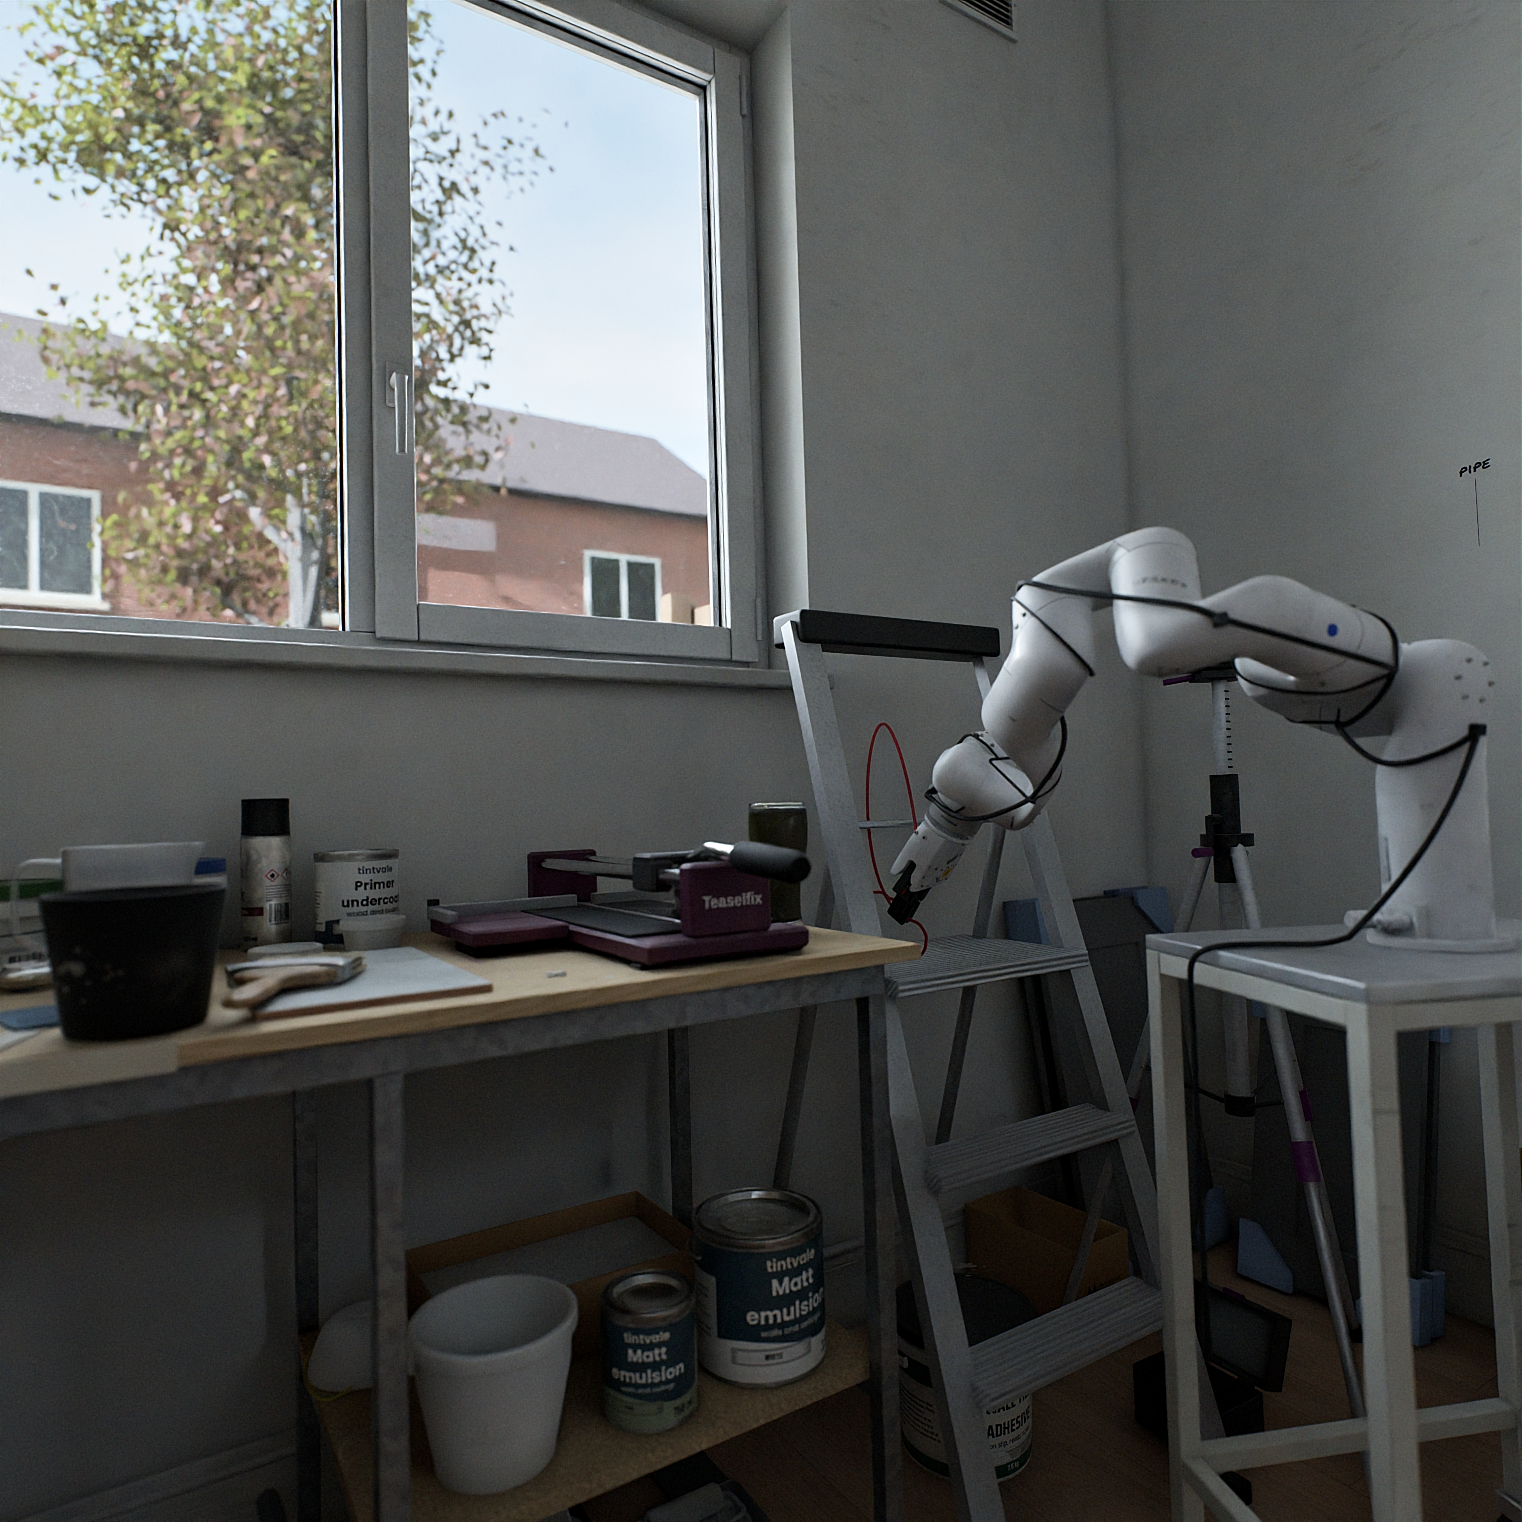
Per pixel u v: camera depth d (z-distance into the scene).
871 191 1.946
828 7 1.911
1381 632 0.967
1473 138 1.735
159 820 1.252
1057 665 1.025
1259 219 2.064
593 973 0.991
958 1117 1.947
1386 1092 0.816
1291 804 2.012
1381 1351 0.810
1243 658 0.974
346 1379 1.106
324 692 1.364
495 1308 1.066
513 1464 0.936
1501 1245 1.182
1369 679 0.973
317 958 0.942
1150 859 2.291
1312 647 0.882
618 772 1.594
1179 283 2.222
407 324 1.561
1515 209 1.683
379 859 1.251
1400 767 1.005
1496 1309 1.191
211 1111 1.267
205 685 1.287
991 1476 1.149
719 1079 1.665
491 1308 1.065
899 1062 1.279
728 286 1.890
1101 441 2.286
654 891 1.099
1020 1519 1.287
